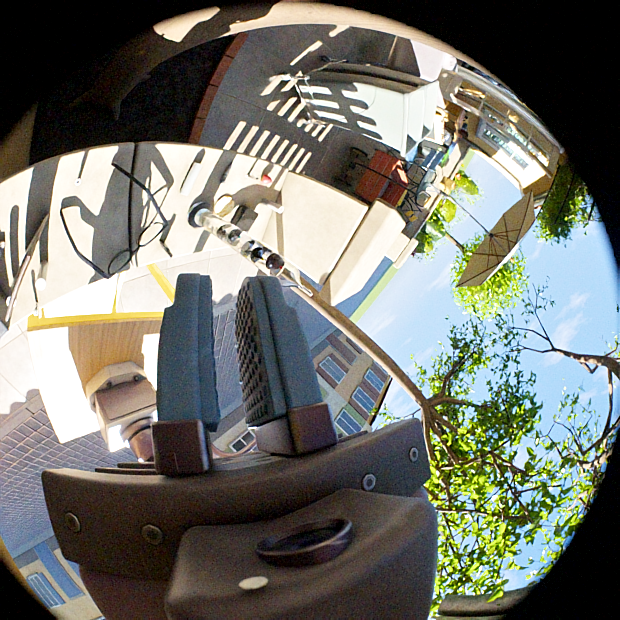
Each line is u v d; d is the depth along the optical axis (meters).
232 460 0.056
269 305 0.055
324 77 0.351
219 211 0.356
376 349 2.000
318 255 0.461
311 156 1.252
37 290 0.150
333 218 0.389
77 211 0.141
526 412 0.545
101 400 0.388
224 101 0.484
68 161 0.069
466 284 2.011
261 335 0.051
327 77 0.345
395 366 1.917
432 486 1.388
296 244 0.484
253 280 0.060
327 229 0.412
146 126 0.368
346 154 1.429
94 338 0.353
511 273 3.535
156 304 1.441
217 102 0.472
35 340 0.200
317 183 0.363
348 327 2.117
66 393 0.342
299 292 2.334
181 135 0.533
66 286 0.203
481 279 1.630
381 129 0.568
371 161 1.250
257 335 0.053
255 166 0.315
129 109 0.224
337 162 1.483
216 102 0.469
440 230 3.284
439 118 0.397
